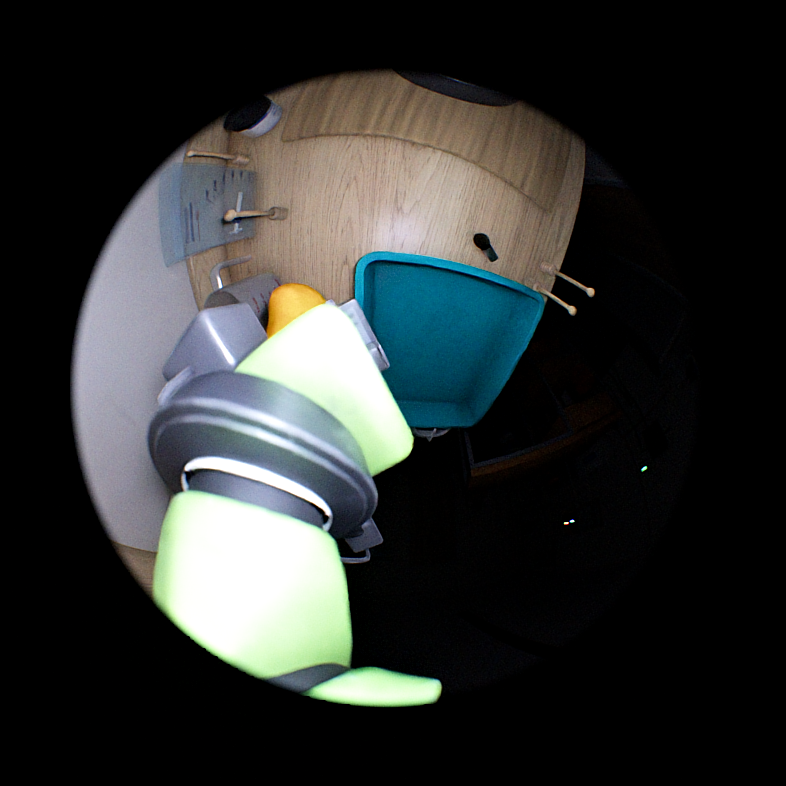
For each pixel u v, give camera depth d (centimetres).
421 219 15.6
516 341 23.0
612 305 53.5
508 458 60.2
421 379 35.6
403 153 8.3
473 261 19.1
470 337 28.0
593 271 55.3
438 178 10.7
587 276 61.5
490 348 29.1
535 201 8.9
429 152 7.8
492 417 203.0
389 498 288.8
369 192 12.9
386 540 231.7
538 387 94.9
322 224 16.0
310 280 22.1
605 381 118.6
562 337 85.9
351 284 23.0
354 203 14.1
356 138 6.2
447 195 12.5
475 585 159.0
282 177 9.1
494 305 23.2
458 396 38.9
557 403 62.8
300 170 9.0
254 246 16.4
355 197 13.4
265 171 7.4
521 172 6.1
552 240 12.6
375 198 13.6
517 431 233.6
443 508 280.7
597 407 47.5
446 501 290.9
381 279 22.1
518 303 21.0
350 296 24.4
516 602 66.2
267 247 17.1
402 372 34.5
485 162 6.8
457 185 11.1
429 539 236.8
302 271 20.9
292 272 20.8
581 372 105.1
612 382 105.5
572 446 52.4
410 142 6.8
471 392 37.7
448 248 18.3
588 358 117.6
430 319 26.3
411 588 166.0
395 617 97.6
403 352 31.2
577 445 53.1
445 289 22.5
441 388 37.2
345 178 11.1
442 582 172.5
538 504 200.0
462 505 284.7
